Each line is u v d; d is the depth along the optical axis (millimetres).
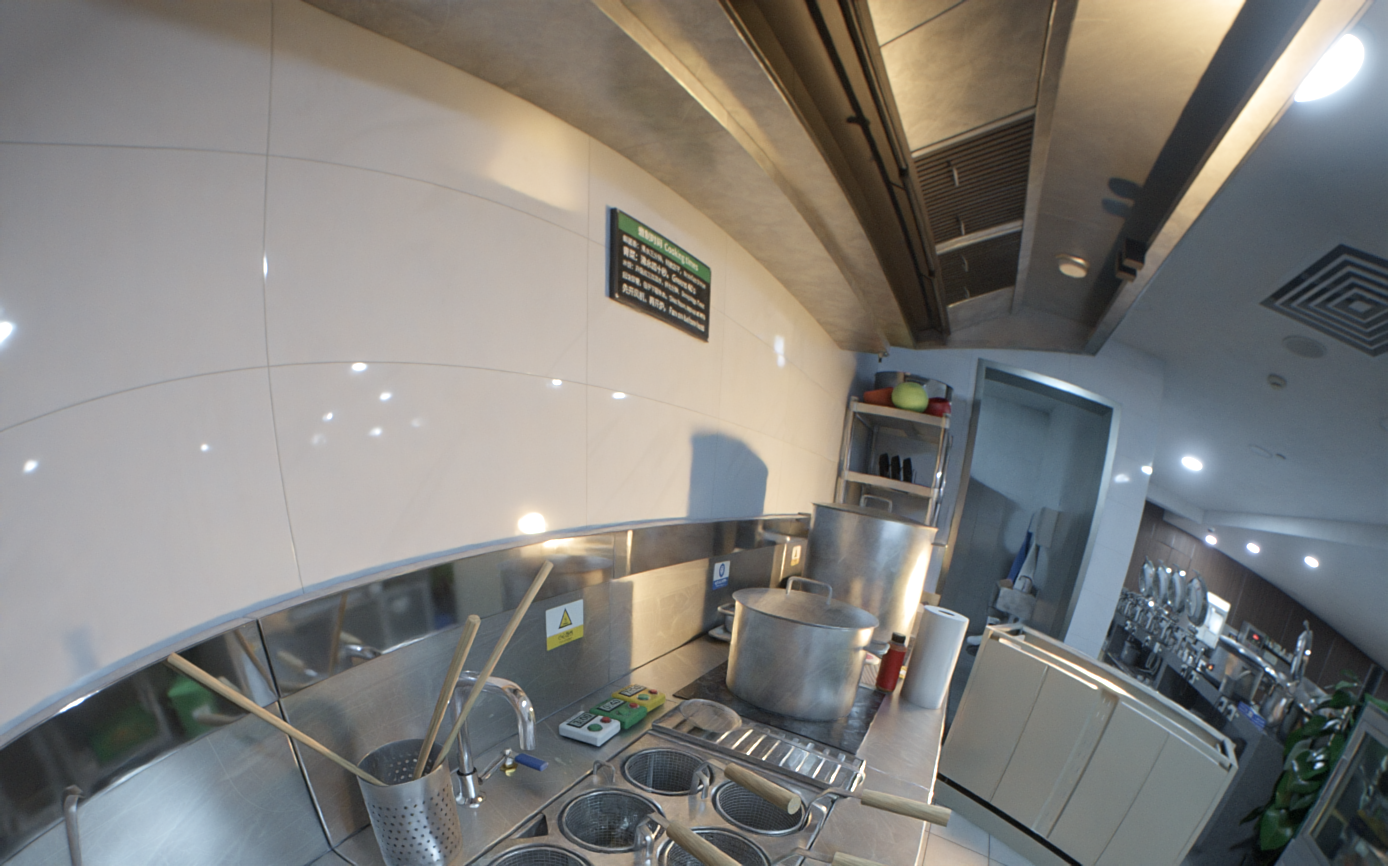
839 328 1290
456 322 485
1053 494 2952
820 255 745
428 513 630
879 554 1220
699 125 306
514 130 289
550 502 804
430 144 251
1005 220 449
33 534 254
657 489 1031
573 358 668
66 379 193
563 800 771
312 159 189
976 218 475
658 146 381
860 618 906
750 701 1031
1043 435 3375
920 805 612
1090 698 1485
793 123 276
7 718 305
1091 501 1885
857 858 542
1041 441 3434
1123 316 543
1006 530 4301
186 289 224
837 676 932
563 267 536
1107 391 1330
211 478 381
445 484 626
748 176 448
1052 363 1443
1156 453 2302
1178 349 774
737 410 1145
